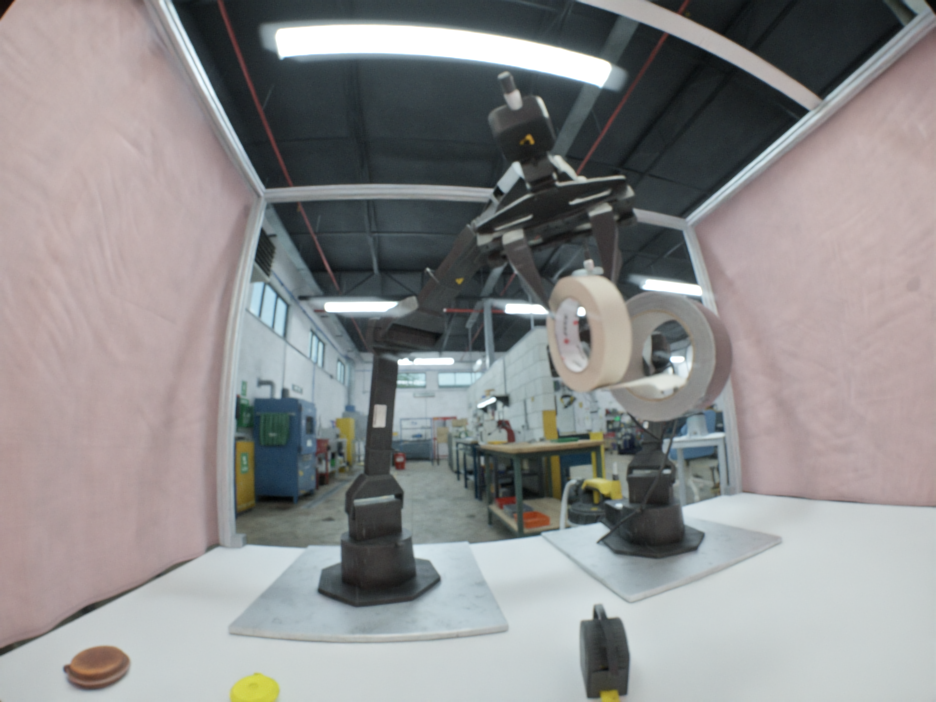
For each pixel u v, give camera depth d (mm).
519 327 11345
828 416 591
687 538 539
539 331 4036
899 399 413
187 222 541
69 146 243
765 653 209
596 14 2097
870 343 481
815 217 586
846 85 392
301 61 2396
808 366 649
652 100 2970
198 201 566
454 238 5907
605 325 211
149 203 431
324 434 7503
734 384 912
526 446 2493
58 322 270
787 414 716
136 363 428
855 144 441
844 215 512
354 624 355
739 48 416
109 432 363
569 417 14542
